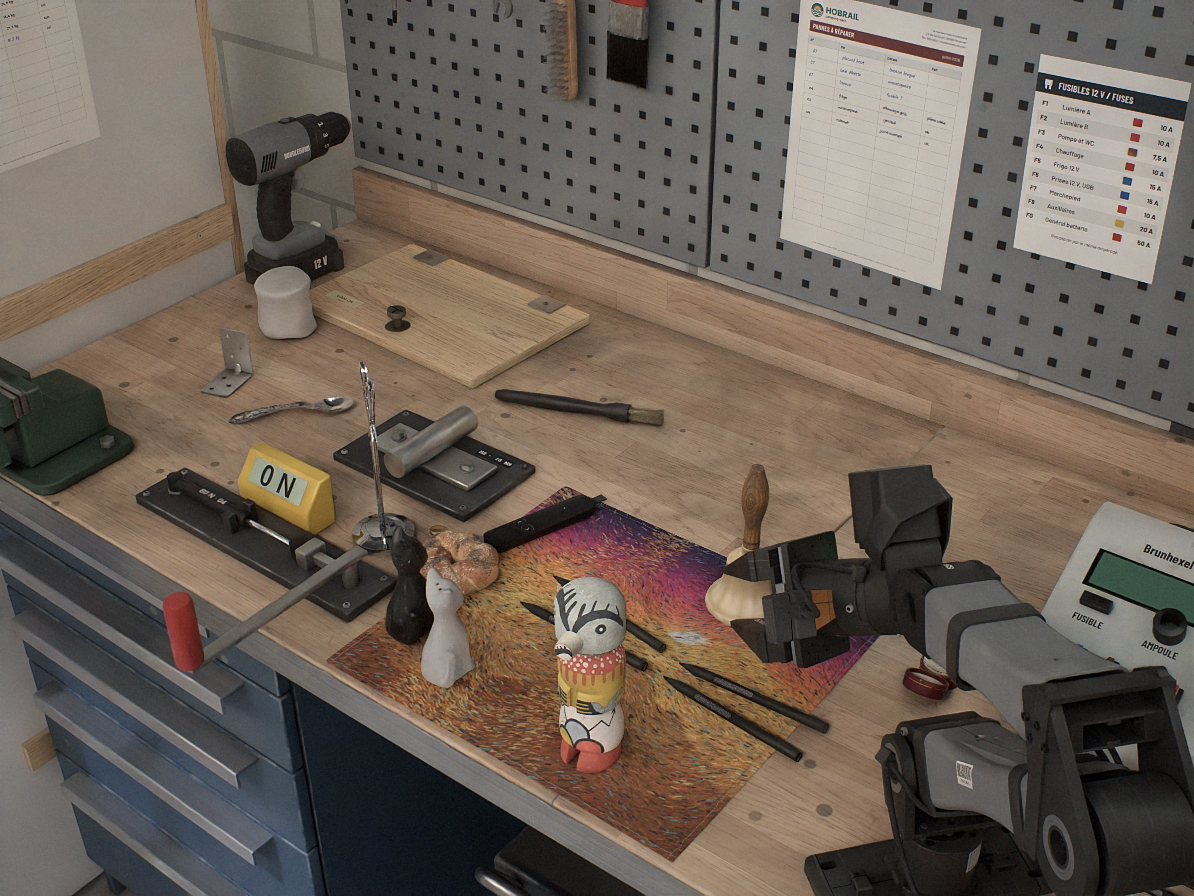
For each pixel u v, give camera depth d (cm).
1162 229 141.4
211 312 193.3
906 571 103.4
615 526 152.1
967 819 107.7
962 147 151.0
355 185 215.0
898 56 150.9
